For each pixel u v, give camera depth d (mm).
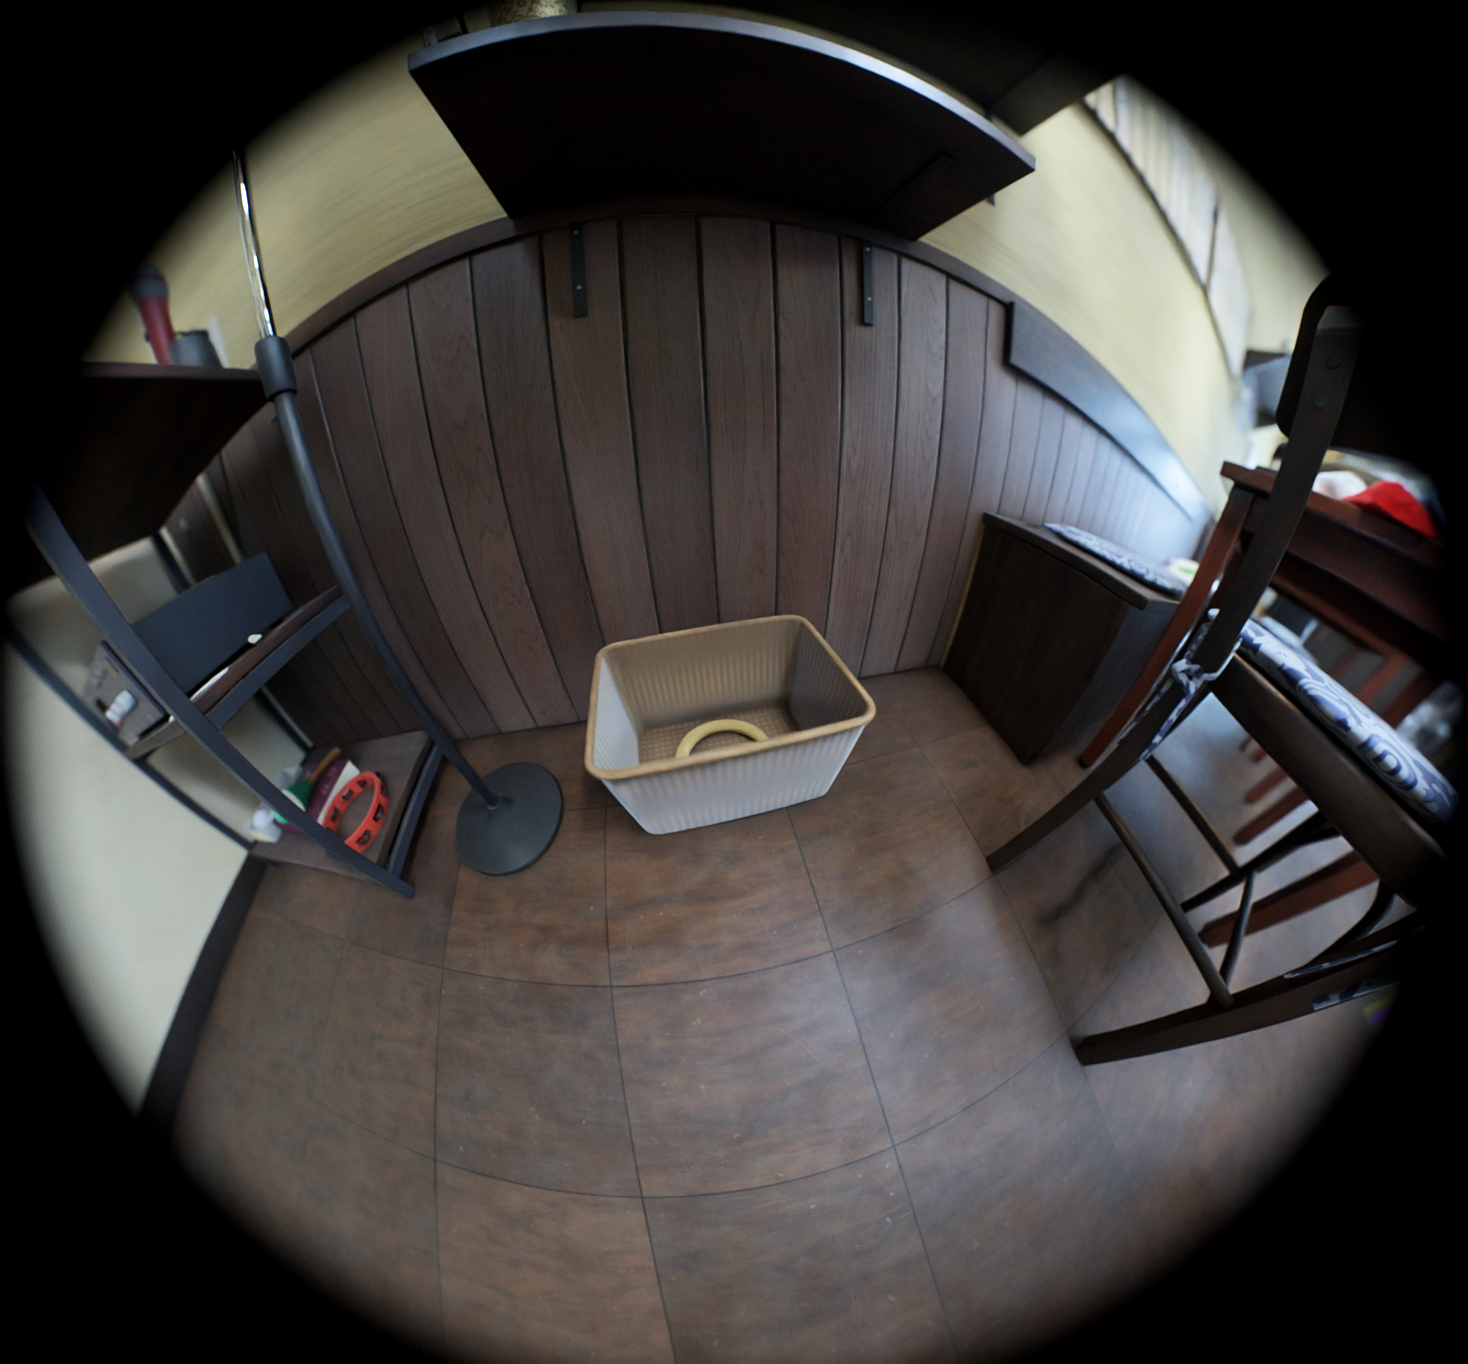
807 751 418
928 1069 196
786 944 365
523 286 175
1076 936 261
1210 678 109
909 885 408
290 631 207
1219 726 455
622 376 312
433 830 468
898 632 707
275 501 182
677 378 330
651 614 576
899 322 279
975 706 685
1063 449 415
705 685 637
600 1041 253
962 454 443
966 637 684
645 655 572
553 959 334
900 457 448
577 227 131
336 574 183
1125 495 487
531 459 358
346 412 178
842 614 650
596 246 161
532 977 307
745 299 255
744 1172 123
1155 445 336
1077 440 394
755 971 339
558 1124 150
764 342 306
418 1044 173
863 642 708
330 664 424
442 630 484
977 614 632
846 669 472
